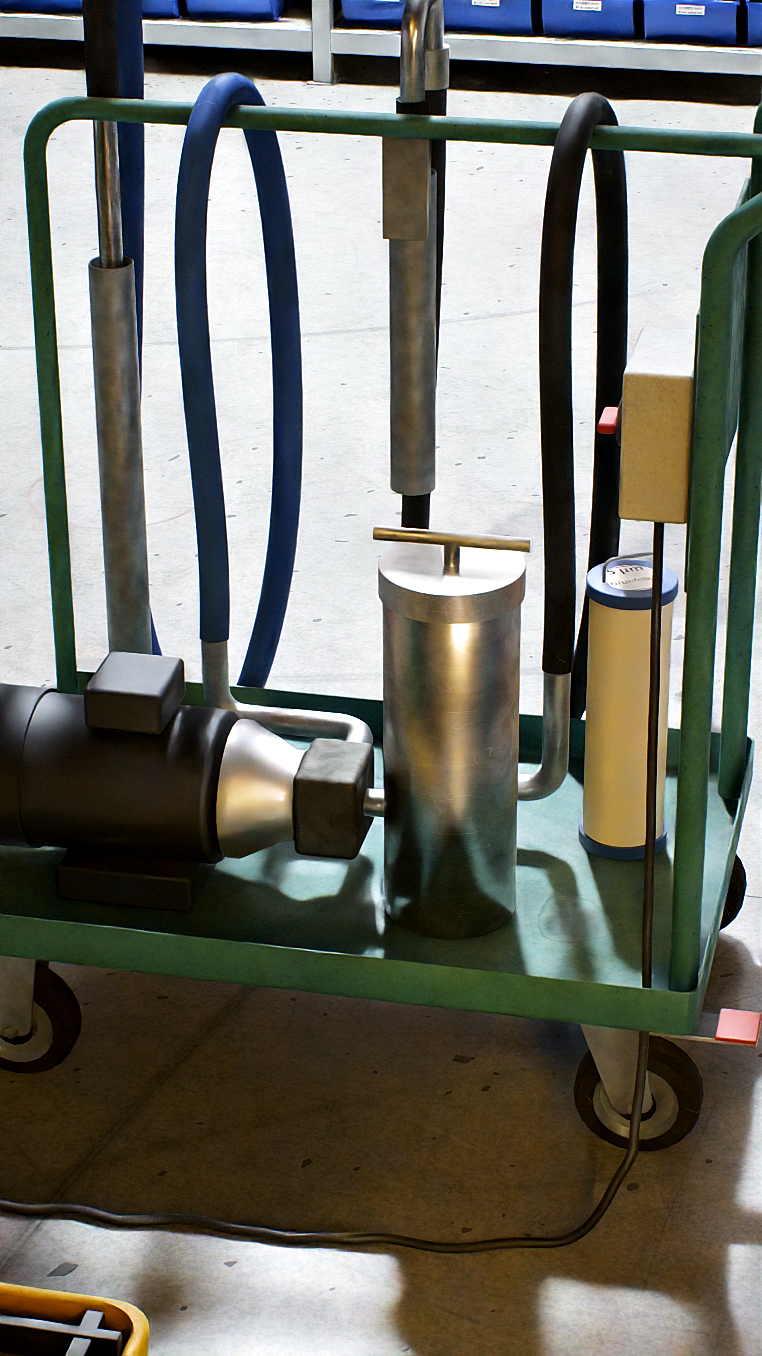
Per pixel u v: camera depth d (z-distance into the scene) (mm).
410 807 2740
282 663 3728
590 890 2876
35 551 4051
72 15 6363
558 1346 2518
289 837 2817
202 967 2729
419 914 2788
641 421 2457
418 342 2884
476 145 5848
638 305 4967
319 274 5125
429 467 2953
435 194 2830
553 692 2873
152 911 2845
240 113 2781
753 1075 2888
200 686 3195
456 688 2666
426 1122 2819
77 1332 2310
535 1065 2906
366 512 4168
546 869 2914
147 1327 2323
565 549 2807
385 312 4942
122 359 2966
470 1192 2718
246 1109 2840
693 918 2631
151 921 2828
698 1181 2731
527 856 2938
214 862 2834
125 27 2910
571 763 3116
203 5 6300
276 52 6528
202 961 2726
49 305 2920
